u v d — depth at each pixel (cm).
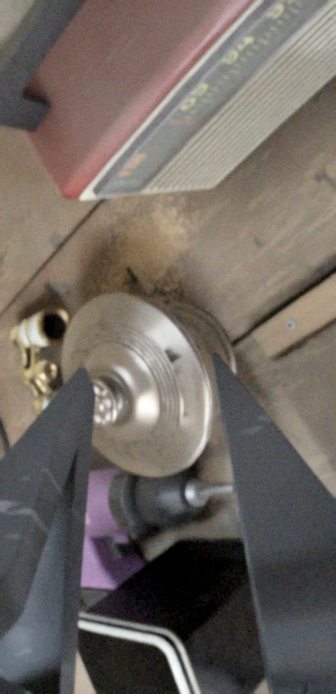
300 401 40.9
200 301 43.7
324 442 40.5
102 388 38.0
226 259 41.5
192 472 45.7
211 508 48.2
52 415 13.2
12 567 10.2
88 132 27.7
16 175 51.9
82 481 13.9
